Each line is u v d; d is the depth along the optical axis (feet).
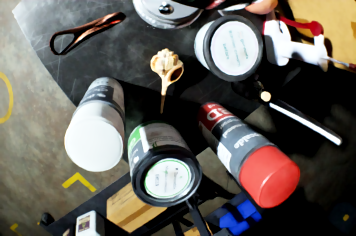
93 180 4.862
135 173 1.027
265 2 1.032
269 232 5.806
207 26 1.116
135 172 1.013
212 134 1.145
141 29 1.175
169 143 1.079
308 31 1.269
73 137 0.624
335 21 0.884
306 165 6.702
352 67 0.691
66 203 4.901
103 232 4.015
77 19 1.061
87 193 4.942
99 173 4.838
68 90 1.182
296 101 5.565
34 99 3.917
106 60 1.185
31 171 4.382
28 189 4.500
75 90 1.194
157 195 1.106
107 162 0.678
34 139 4.178
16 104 3.808
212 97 1.418
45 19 0.998
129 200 3.837
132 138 1.294
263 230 5.352
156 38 1.212
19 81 3.681
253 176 0.778
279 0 1.293
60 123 4.240
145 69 1.257
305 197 7.557
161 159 1.040
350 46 0.886
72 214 4.283
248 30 1.072
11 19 3.105
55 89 3.990
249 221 5.185
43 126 4.153
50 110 4.094
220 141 1.055
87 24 1.064
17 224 4.751
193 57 1.301
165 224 5.879
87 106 0.726
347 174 8.824
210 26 1.027
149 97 1.319
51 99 4.029
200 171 1.101
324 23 1.016
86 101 0.772
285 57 1.319
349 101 6.520
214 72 1.103
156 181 1.074
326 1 0.832
